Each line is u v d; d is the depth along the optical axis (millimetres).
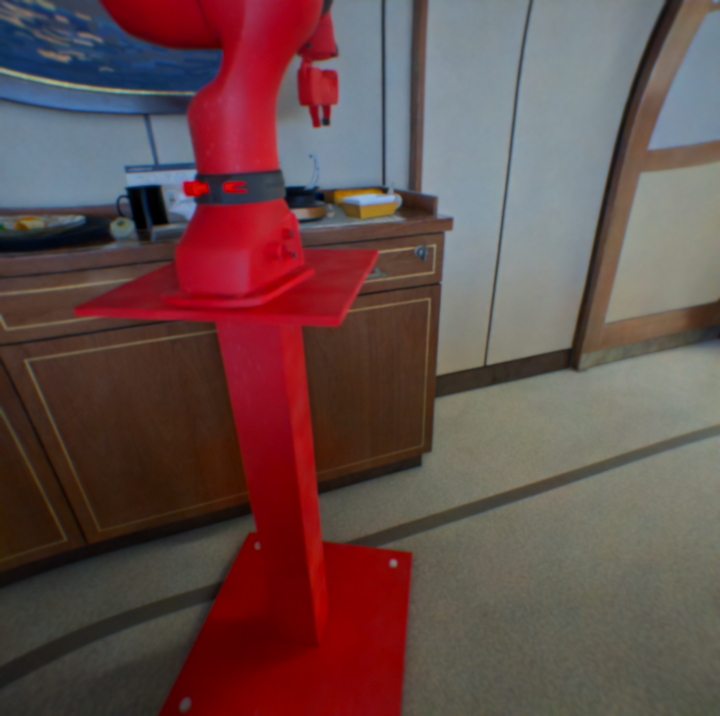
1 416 940
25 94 1060
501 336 1948
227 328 641
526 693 916
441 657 979
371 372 1229
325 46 928
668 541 1243
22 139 1111
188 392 1065
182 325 991
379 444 1358
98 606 1115
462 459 1586
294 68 1237
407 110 1394
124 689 953
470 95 1442
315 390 1190
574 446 1636
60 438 1003
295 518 805
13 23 1036
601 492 1420
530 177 1653
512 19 1388
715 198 1976
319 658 973
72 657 1020
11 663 1036
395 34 1288
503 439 1685
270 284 558
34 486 1031
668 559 1193
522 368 2075
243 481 1237
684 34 1571
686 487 1430
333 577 1157
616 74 1595
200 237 520
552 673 947
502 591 1119
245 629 1036
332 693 910
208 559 1232
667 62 1592
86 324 919
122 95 1106
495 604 1088
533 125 1566
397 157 1448
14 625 1102
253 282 529
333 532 1305
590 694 921
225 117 505
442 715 883
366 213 1087
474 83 1429
